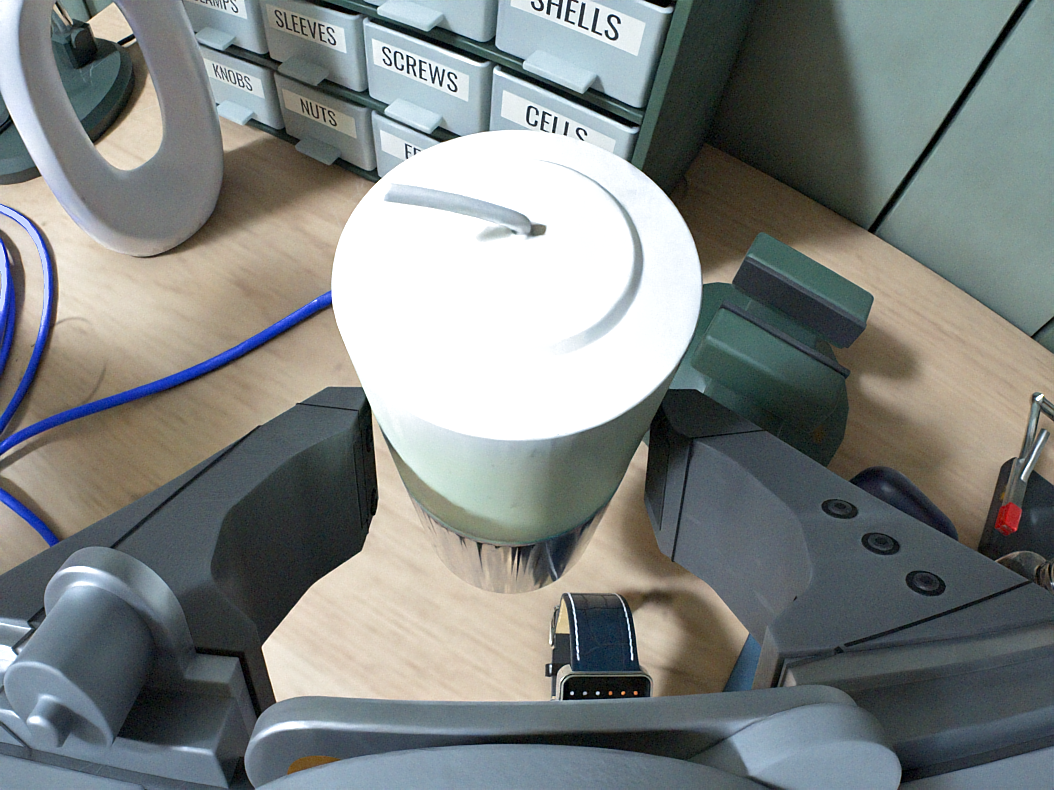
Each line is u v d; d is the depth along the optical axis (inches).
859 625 2.92
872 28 12.86
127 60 16.74
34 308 13.81
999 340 16.23
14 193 15.15
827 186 17.05
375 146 14.92
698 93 12.71
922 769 2.48
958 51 12.08
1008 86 11.91
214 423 13.21
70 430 12.76
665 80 9.91
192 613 2.88
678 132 12.98
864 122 14.93
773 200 17.15
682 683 12.11
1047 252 14.39
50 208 15.02
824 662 2.75
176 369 13.59
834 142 15.86
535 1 9.82
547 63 10.45
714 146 18.01
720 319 11.01
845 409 14.18
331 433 4.69
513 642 12.14
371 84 13.24
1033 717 2.45
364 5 11.45
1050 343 16.37
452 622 12.18
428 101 12.90
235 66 14.78
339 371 13.95
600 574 12.81
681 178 16.92
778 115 16.13
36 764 2.24
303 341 14.15
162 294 14.29
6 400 12.82
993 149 13.31
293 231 15.27
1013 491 10.94
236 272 14.69
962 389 15.42
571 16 9.76
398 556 12.56
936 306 16.39
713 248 16.23
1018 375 15.85
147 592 2.42
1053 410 11.79
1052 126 11.93
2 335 13.13
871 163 15.73
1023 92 11.79
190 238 14.96
